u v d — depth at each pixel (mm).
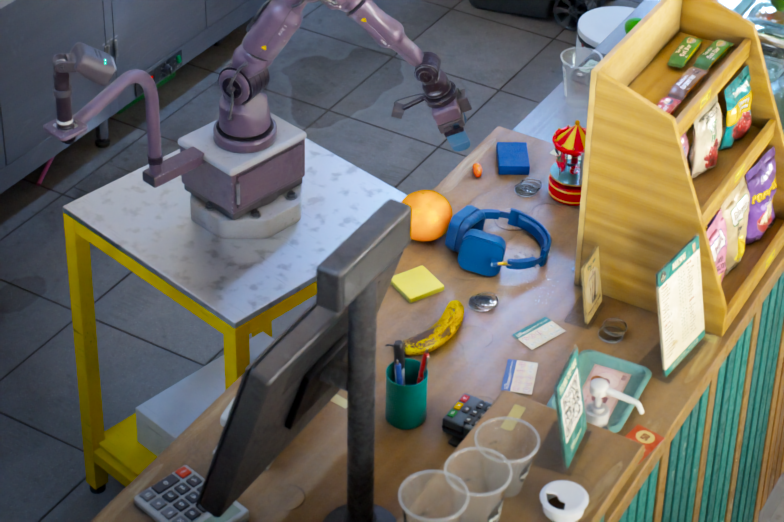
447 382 3069
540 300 3281
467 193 3583
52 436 4216
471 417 2934
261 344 4148
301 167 3671
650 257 3208
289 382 2521
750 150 3328
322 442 2927
